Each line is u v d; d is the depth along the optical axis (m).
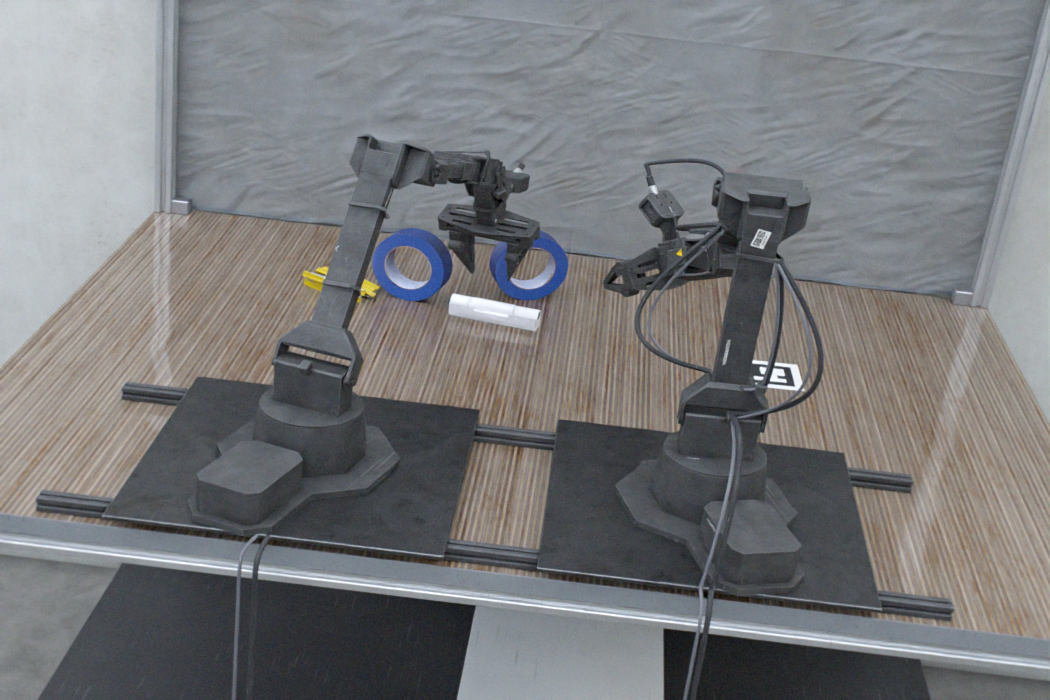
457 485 1.843
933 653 1.736
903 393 2.289
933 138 2.580
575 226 2.693
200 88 2.630
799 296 1.668
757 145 2.607
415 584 1.743
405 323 2.346
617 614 1.743
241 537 1.732
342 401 1.811
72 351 2.136
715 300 2.568
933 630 1.710
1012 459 2.118
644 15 2.527
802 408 2.204
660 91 2.574
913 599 1.723
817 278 2.706
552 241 2.449
